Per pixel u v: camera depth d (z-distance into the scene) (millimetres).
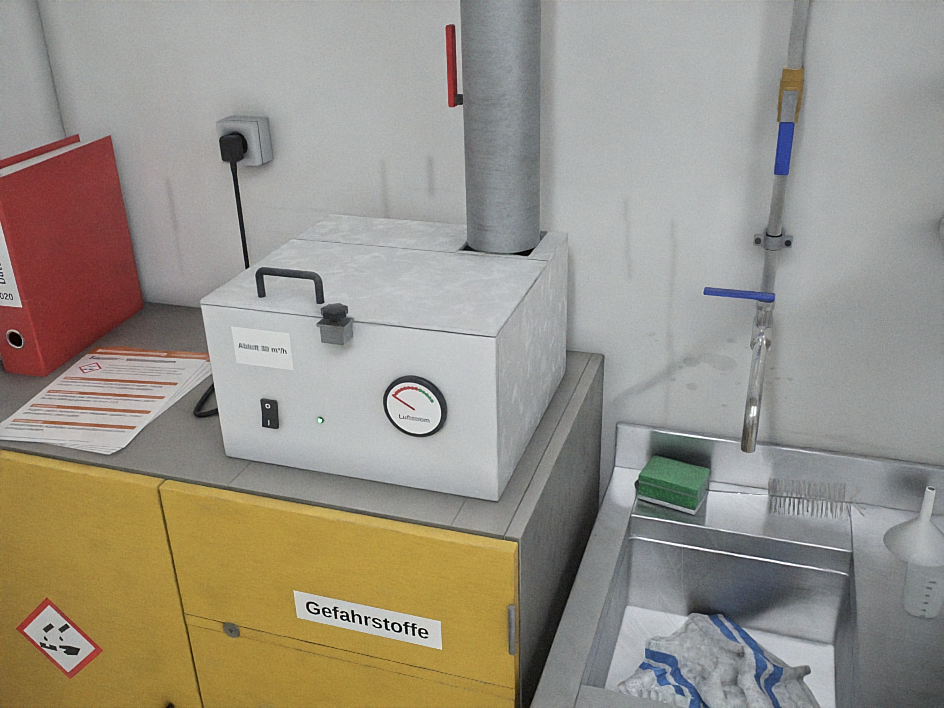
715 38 1244
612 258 1421
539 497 1140
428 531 1089
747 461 1478
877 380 1371
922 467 1391
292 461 1208
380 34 1388
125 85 1565
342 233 1362
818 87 1230
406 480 1161
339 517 1119
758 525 1404
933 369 1338
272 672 1271
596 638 1219
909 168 1236
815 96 1236
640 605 1505
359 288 1163
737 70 1253
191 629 1287
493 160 1212
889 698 1096
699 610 1472
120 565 1278
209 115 1538
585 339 1494
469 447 1109
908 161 1233
